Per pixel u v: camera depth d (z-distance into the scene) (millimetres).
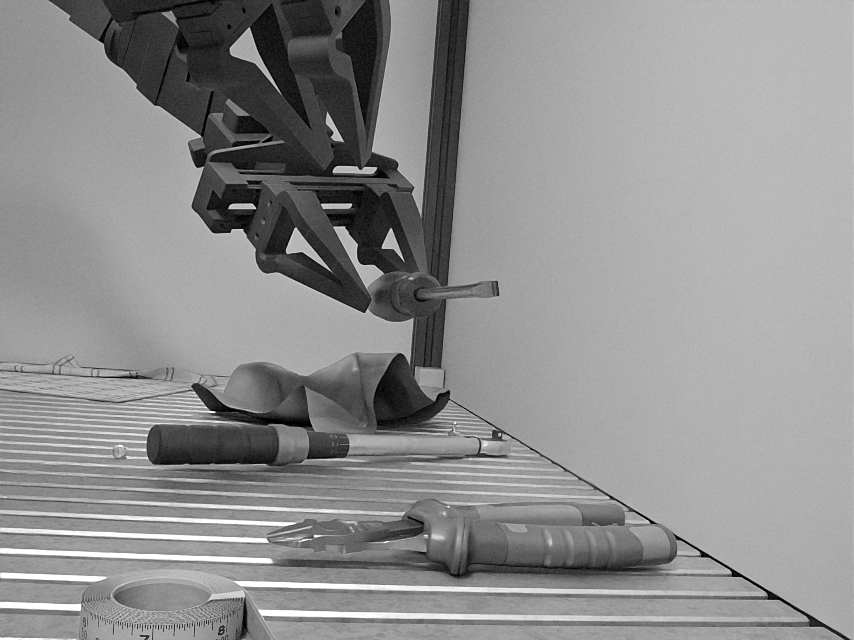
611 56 620
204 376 1156
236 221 493
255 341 1196
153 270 1170
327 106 345
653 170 533
